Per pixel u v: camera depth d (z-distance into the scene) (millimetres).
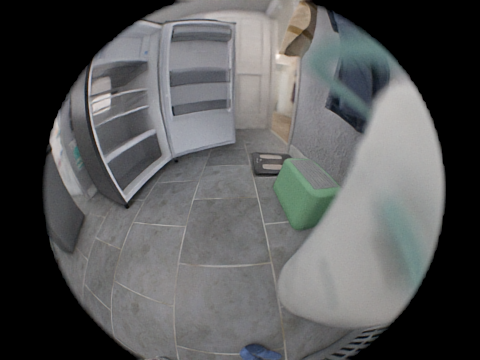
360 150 76
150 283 234
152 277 252
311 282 111
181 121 656
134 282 213
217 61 487
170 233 395
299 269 160
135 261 276
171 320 157
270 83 1214
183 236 392
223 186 616
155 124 613
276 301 235
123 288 174
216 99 685
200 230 418
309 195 349
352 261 59
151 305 174
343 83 152
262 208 509
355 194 76
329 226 115
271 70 1074
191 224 435
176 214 467
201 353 82
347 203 88
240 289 268
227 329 167
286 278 209
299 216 397
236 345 123
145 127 623
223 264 327
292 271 190
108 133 440
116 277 192
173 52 304
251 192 585
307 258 146
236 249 369
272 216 476
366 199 60
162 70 359
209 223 445
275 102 5320
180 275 282
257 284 280
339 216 98
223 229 427
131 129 623
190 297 233
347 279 57
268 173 677
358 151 81
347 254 67
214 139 871
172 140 699
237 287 273
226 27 273
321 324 142
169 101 505
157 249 336
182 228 418
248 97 1318
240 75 1091
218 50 423
